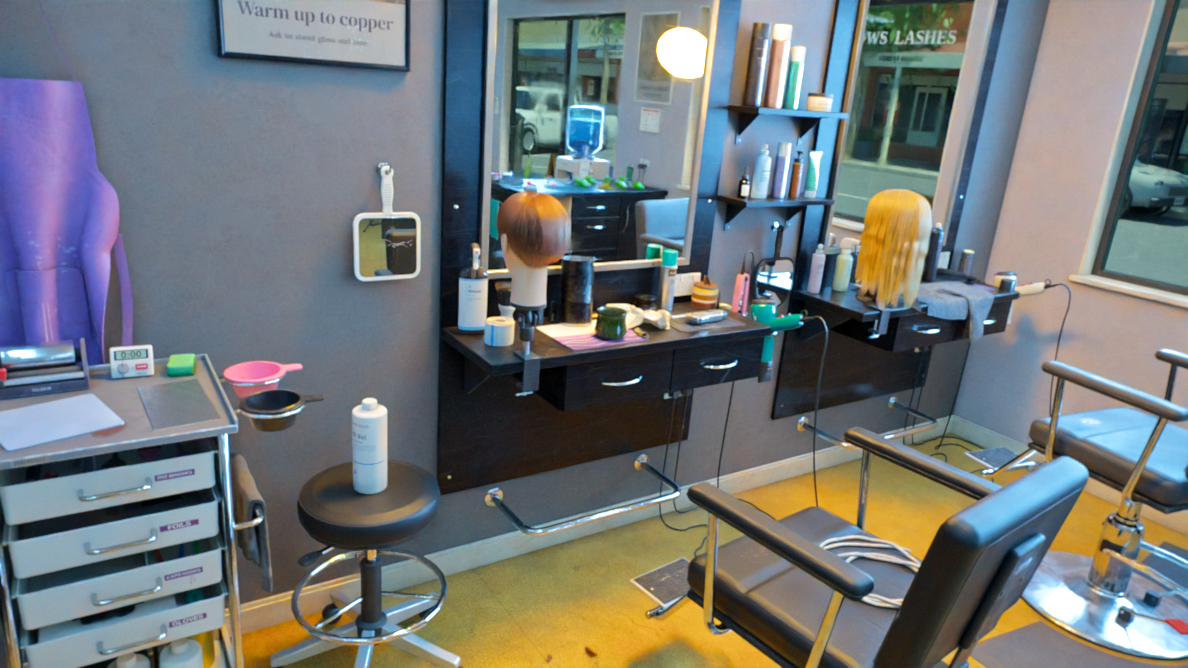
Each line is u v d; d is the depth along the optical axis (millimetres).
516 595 2478
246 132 1867
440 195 2172
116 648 1541
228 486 1598
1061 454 2530
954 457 3707
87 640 1543
